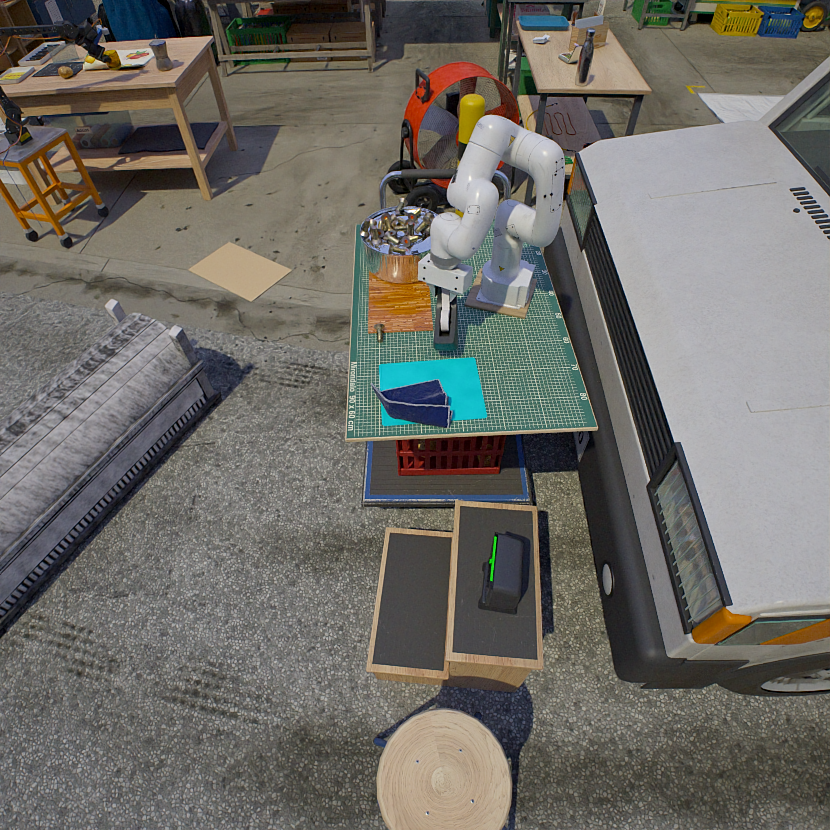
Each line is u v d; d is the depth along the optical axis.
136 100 2.950
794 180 1.503
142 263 3.030
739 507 0.957
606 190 1.664
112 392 1.923
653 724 1.554
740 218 1.441
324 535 1.962
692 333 1.222
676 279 1.340
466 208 1.114
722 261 1.350
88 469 1.855
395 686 1.641
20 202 3.522
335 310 2.730
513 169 3.253
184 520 2.010
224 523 2.000
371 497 1.845
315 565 1.891
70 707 1.609
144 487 2.104
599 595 1.801
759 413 1.061
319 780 1.488
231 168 3.697
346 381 2.428
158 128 3.627
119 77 2.921
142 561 1.910
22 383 2.470
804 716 1.547
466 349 1.405
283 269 2.943
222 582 1.858
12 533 1.678
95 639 1.740
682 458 1.067
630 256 1.453
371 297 1.541
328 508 2.031
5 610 1.739
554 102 3.688
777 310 1.216
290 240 3.126
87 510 1.920
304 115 4.213
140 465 2.083
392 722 1.578
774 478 0.972
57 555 1.864
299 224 3.229
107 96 2.931
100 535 1.976
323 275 2.912
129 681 1.658
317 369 2.478
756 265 1.318
